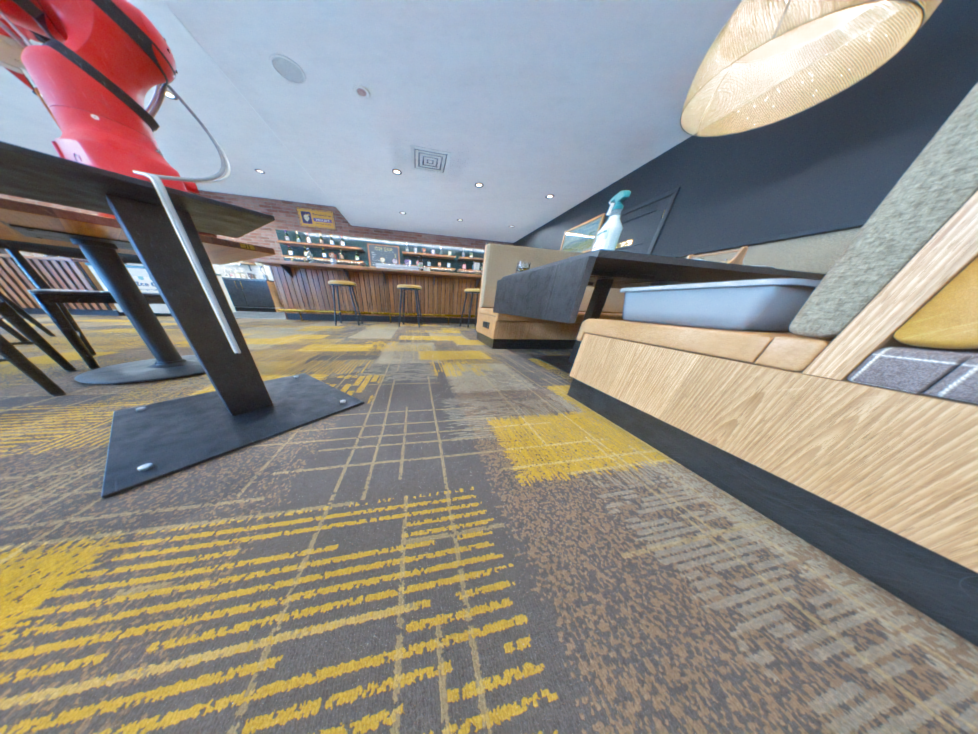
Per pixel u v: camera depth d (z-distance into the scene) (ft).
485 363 4.527
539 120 6.230
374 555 1.041
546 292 3.141
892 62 3.795
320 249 16.149
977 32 3.223
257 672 0.705
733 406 1.425
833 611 0.912
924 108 3.569
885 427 0.962
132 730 0.603
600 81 5.094
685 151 6.695
